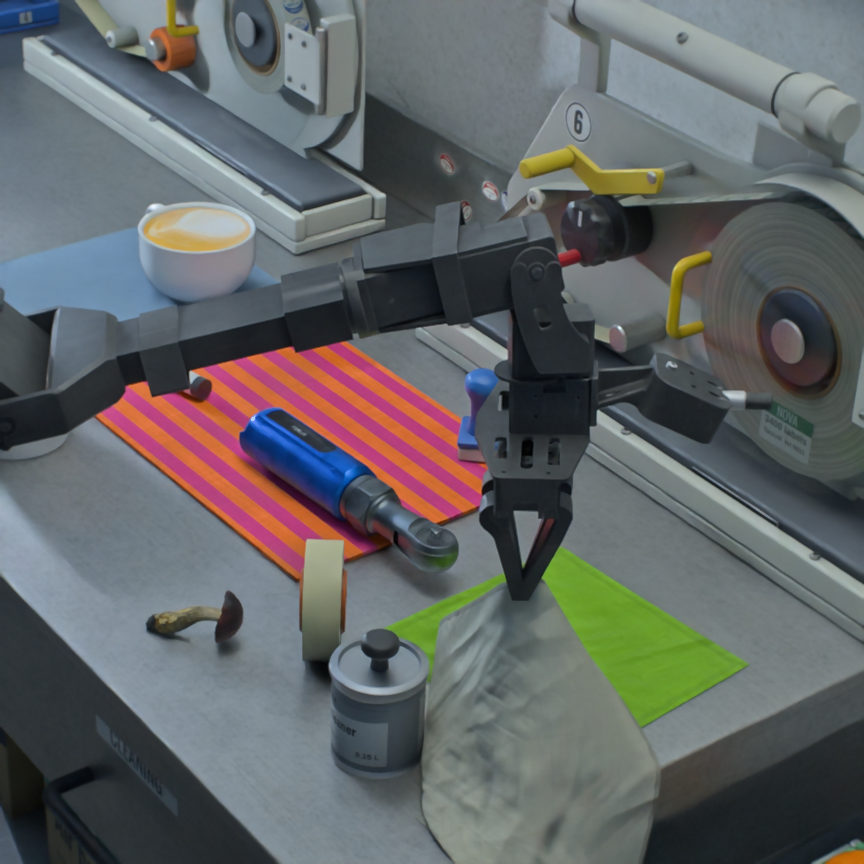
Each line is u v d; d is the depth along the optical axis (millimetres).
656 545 1588
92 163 2121
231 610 1448
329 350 1810
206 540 1571
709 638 1493
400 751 1347
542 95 1905
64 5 2547
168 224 1876
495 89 1957
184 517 1595
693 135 1760
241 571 1539
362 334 1219
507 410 1323
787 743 1463
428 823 1312
